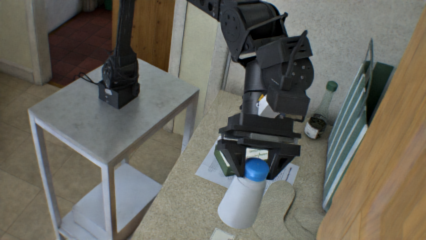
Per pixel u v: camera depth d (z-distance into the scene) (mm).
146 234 855
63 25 3260
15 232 1752
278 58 519
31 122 1229
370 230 191
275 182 1025
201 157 1061
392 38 1057
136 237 845
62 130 1154
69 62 2864
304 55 530
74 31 3212
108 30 3296
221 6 626
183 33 2024
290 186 1021
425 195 132
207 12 667
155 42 2485
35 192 1949
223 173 1028
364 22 1059
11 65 2583
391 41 1063
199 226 893
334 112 1255
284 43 516
